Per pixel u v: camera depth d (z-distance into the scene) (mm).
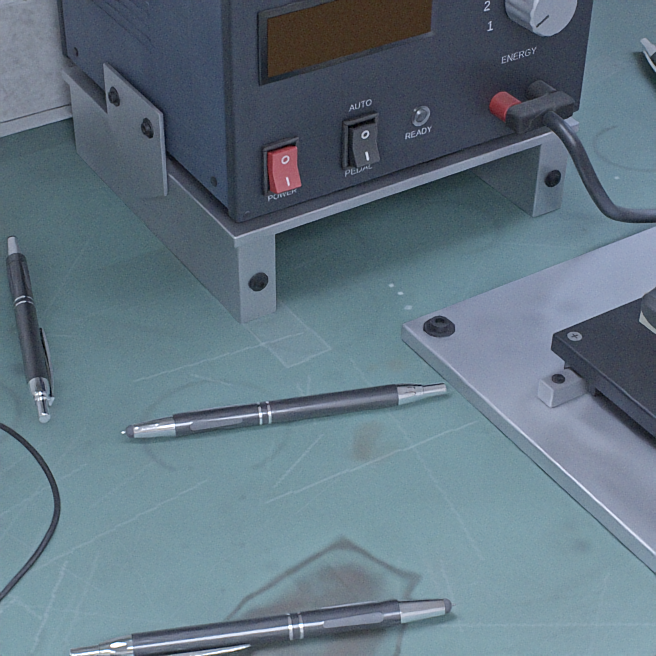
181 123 680
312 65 633
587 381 642
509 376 656
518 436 629
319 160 667
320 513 601
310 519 598
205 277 718
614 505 592
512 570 577
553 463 613
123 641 533
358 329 698
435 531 594
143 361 677
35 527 592
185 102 668
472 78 692
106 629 551
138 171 749
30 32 804
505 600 565
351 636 549
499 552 585
